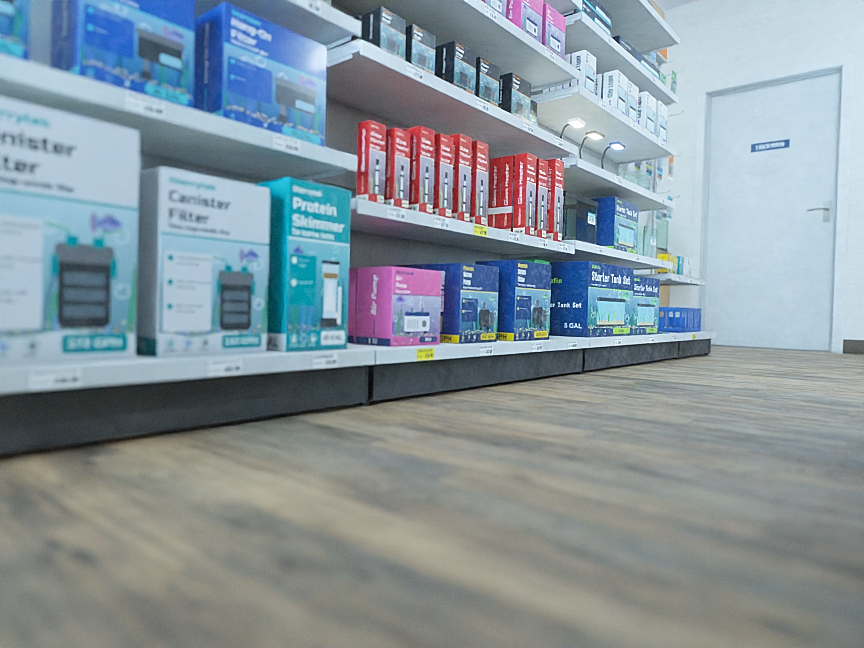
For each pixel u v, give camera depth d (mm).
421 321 1568
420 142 1642
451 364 1673
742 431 1242
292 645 419
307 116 1353
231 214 1134
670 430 1233
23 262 870
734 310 4674
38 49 1206
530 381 2025
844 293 4152
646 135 2857
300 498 738
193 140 1241
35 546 575
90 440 955
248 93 1239
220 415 1130
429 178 1676
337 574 532
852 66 4119
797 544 630
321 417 1275
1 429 862
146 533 614
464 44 2046
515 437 1125
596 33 2412
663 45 3216
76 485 766
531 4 2070
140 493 741
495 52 2103
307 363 1246
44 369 875
